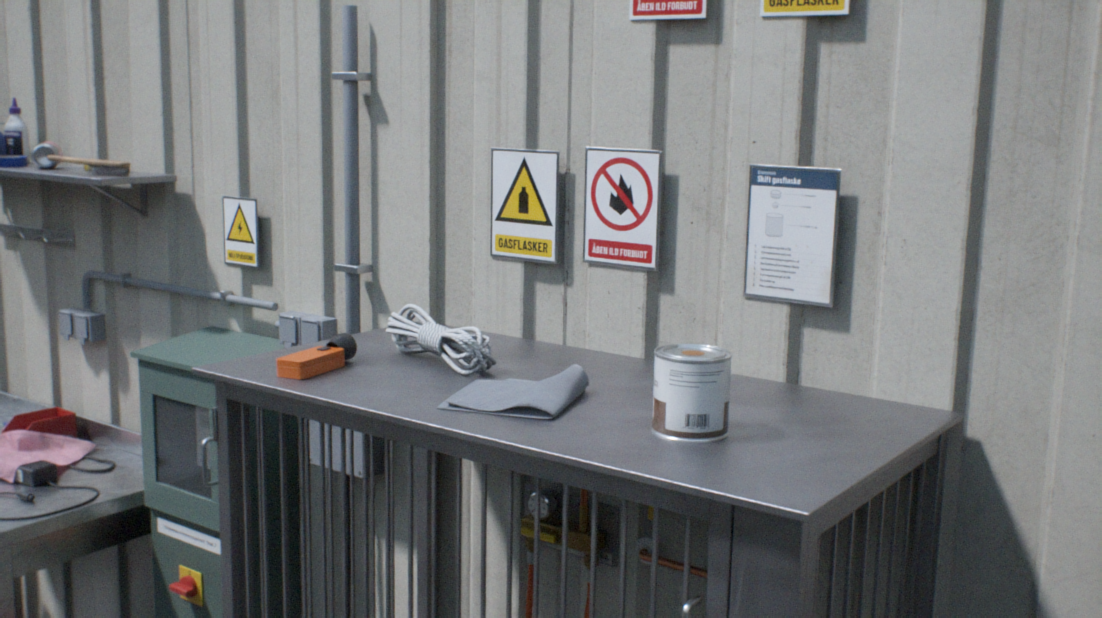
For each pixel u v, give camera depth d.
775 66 1.903
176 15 2.804
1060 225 1.696
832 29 1.857
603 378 1.967
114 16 2.948
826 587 1.994
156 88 2.858
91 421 3.180
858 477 1.475
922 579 1.838
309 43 2.526
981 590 1.836
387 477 1.794
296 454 2.717
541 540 2.320
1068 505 1.724
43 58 3.157
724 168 2.000
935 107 1.760
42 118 3.187
